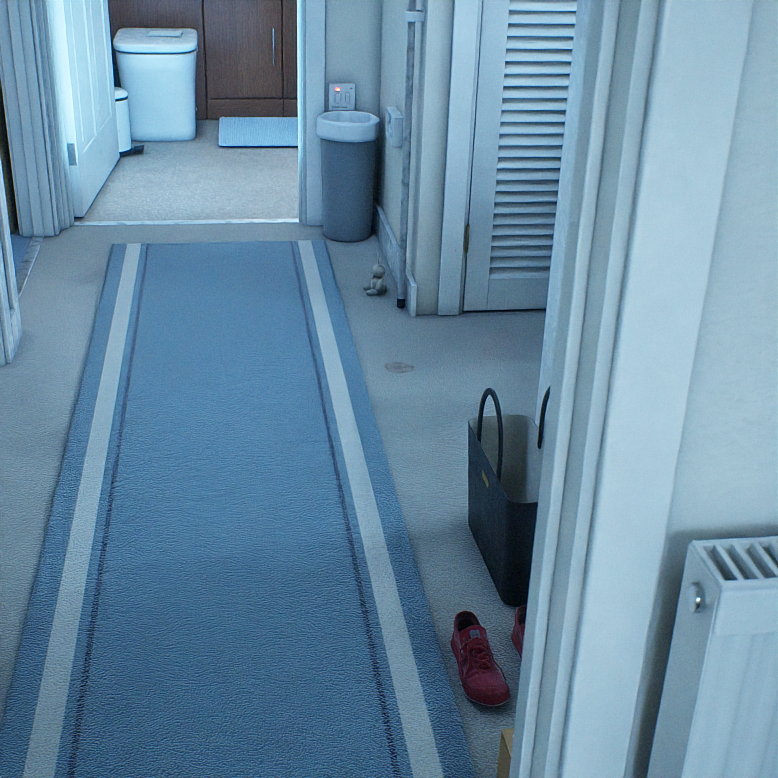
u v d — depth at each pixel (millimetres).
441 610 1999
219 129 5073
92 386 2734
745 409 891
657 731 979
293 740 1693
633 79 758
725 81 754
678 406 864
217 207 4086
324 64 3686
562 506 953
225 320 3131
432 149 3018
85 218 3925
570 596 950
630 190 794
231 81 5243
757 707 903
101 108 4253
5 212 2849
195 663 1843
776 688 896
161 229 3843
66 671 1812
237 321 3131
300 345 2994
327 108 3765
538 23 2929
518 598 2001
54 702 1746
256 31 5159
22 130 3565
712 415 889
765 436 905
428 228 3117
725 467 914
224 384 2771
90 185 4032
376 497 2315
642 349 837
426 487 2375
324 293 3331
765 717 908
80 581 2028
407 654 1875
